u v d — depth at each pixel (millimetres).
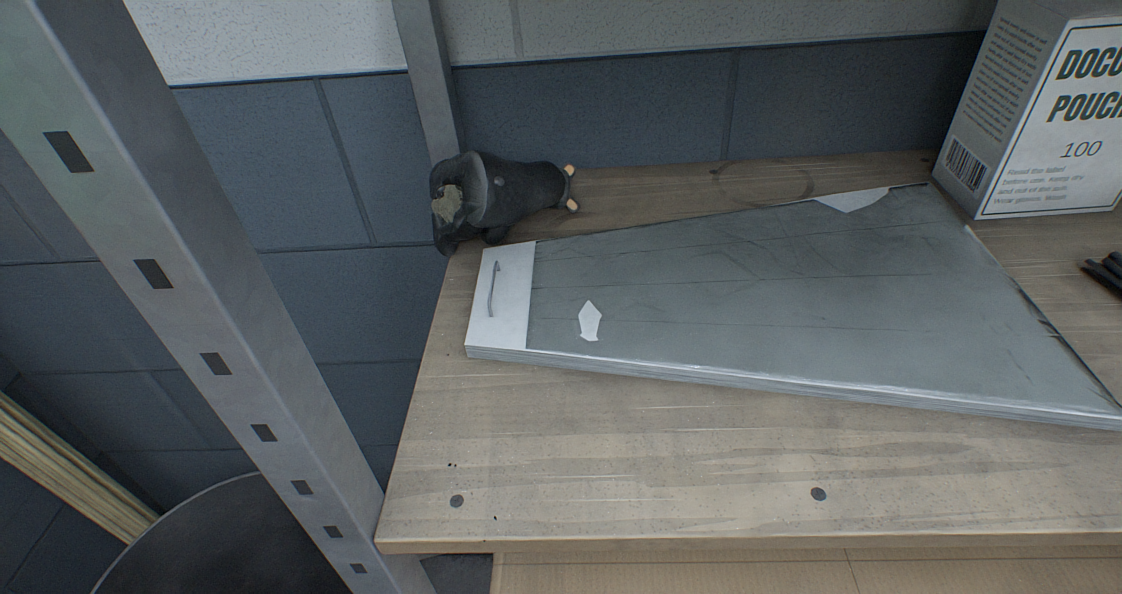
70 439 1065
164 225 207
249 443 296
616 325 473
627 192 648
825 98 639
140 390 1002
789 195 621
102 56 181
